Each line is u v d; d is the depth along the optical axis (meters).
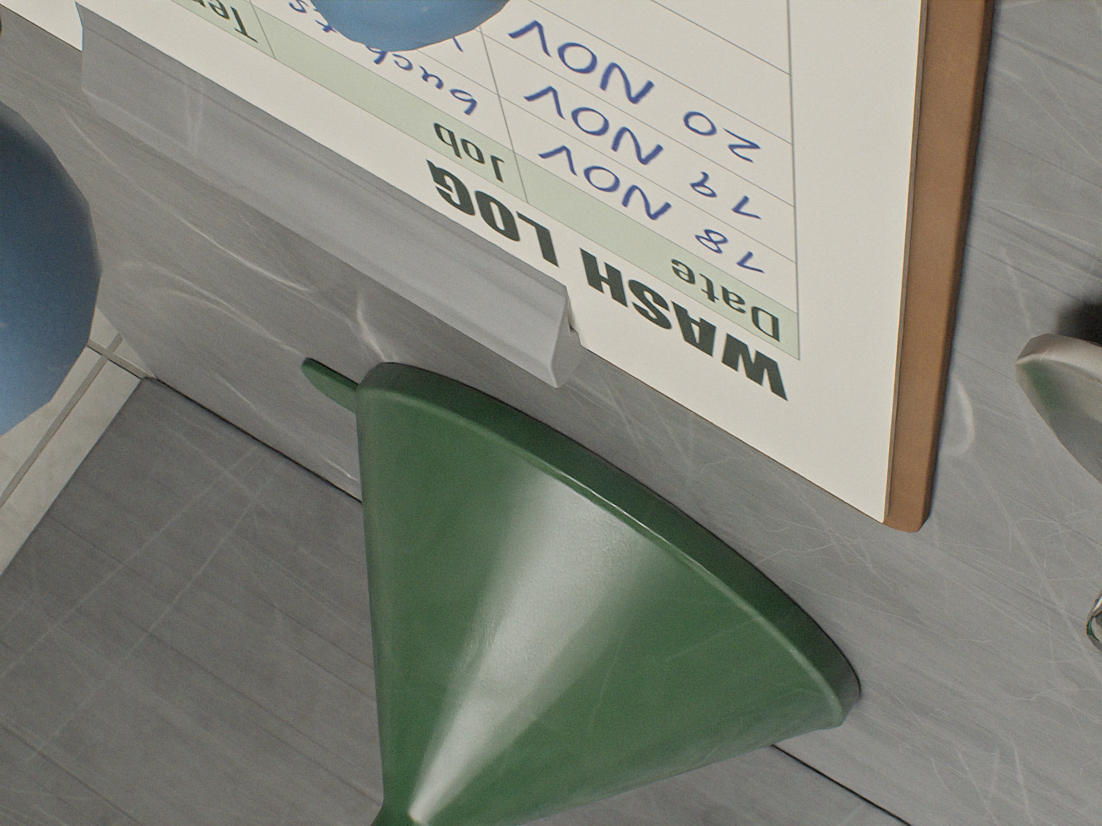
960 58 0.250
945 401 0.351
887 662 0.507
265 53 0.383
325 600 0.708
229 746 0.697
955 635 0.457
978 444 0.358
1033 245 0.286
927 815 0.623
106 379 0.764
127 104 0.434
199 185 0.505
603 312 0.396
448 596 0.521
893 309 0.318
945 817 0.612
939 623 0.456
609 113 0.318
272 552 0.718
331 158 0.411
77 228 0.118
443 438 0.517
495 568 0.513
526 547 0.508
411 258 0.415
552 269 0.392
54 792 0.702
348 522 0.716
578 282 0.390
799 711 0.532
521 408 0.506
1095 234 0.274
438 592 0.523
